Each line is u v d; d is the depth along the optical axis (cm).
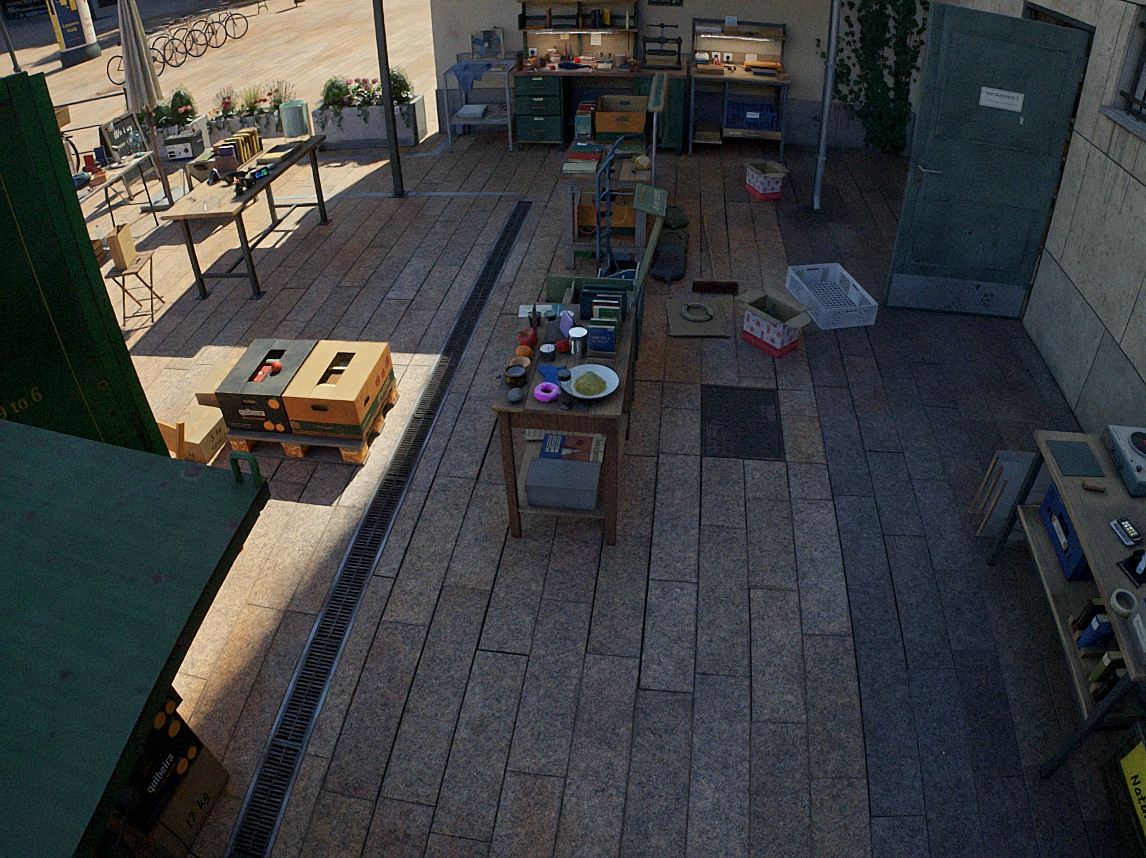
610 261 503.6
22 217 125.6
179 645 54.4
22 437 69.1
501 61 738.8
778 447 388.3
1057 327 428.9
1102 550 224.7
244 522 65.2
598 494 338.3
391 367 407.2
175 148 620.8
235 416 377.7
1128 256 339.4
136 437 168.7
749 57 714.8
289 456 385.5
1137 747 178.4
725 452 386.2
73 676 49.5
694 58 724.1
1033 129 402.2
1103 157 358.8
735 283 512.8
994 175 426.2
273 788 243.7
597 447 350.4
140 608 55.7
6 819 39.8
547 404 294.6
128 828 209.4
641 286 345.4
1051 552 271.5
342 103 762.7
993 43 373.5
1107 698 201.3
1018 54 374.4
